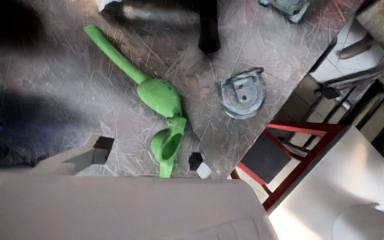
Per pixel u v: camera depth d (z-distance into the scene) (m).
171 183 0.086
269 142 0.833
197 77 0.208
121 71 0.196
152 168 0.221
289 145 0.965
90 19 0.183
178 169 0.226
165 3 0.190
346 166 0.306
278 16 0.208
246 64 0.213
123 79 0.198
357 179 0.314
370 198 0.326
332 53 0.854
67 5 0.178
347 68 0.878
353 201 0.322
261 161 0.846
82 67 0.190
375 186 0.322
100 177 0.067
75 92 0.194
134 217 0.060
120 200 0.062
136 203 0.065
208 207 0.087
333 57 0.872
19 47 0.179
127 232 0.054
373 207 0.318
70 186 0.056
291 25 0.211
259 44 0.211
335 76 0.988
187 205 0.080
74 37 0.184
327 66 0.957
